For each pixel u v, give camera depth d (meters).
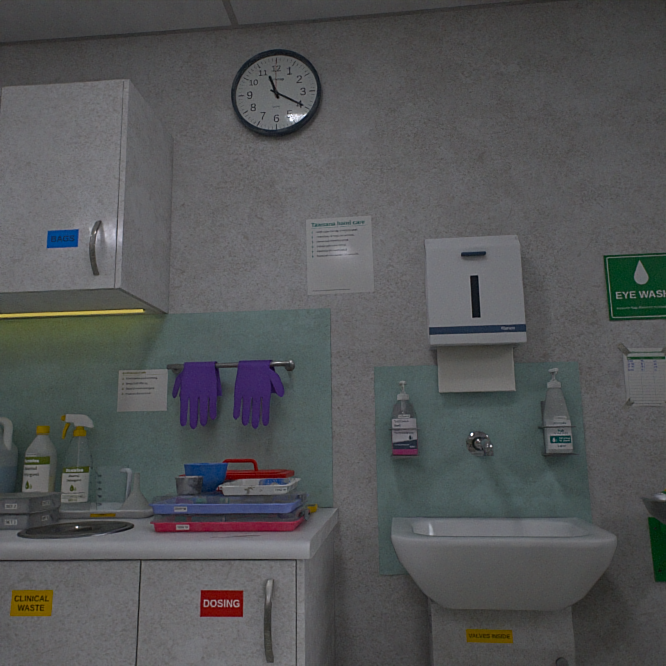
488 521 1.663
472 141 1.932
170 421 1.872
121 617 1.231
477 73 1.969
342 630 1.726
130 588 1.239
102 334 1.942
